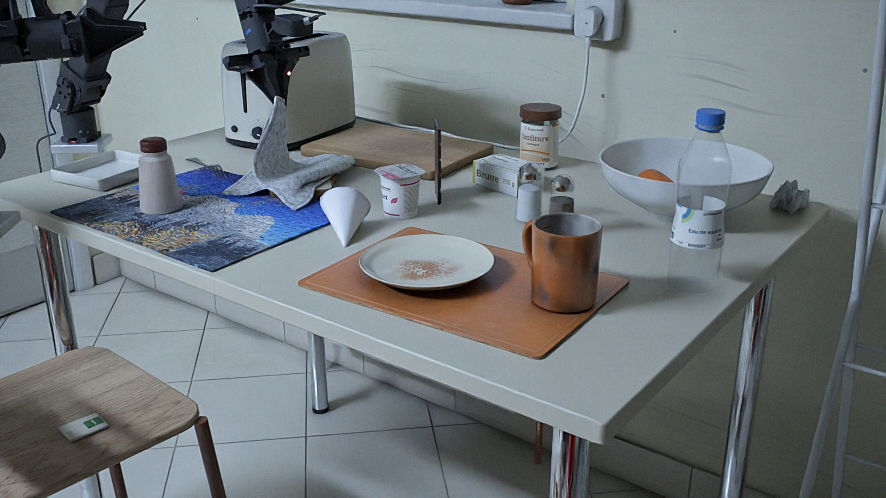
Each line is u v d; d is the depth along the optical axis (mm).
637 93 1633
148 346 2488
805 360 1588
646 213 1324
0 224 1240
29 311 2700
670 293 1058
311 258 1163
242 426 2112
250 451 2017
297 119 1640
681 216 1040
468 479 1918
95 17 1225
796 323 1578
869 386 1531
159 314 2678
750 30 1476
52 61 2587
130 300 2772
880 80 999
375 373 2305
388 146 1613
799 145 1483
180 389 2271
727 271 1120
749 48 1485
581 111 1716
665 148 1402
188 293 2732
